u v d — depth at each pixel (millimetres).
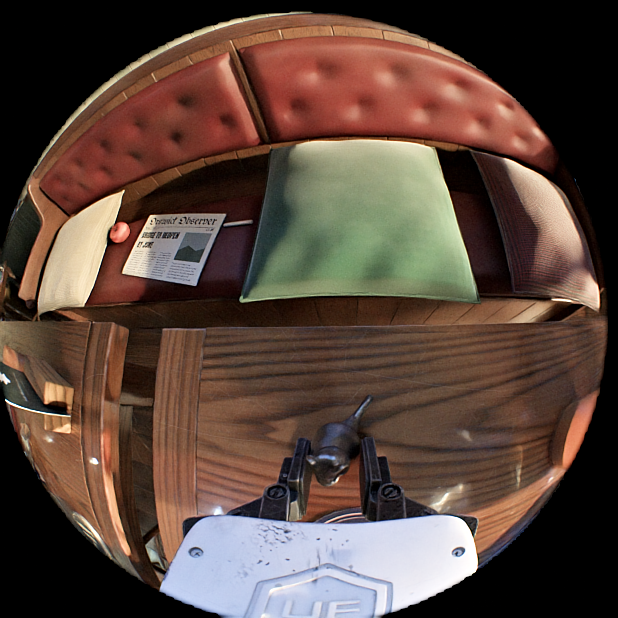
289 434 178
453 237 385
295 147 501
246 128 534
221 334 210
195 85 380
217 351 206
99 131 416
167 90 371
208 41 256
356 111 478
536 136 305
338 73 371
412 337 183
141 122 456
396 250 386
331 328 196
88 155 491
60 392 201
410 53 263
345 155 452
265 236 451
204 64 328
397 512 82
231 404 191
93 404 214
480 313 653
